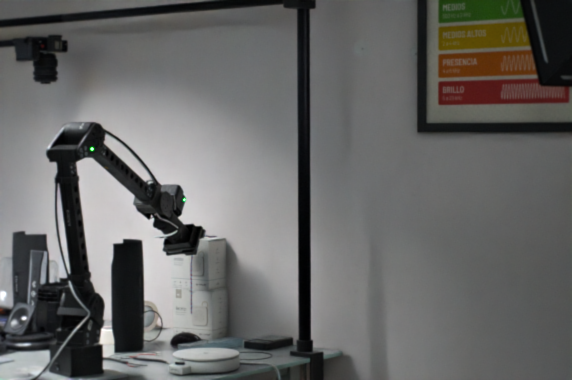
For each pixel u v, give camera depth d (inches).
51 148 119.24
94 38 157.93
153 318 149.17
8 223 169.94
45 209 165.10
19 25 156.76
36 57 151.85
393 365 131.71
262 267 142.32
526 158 121.05
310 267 131.92
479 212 124.53
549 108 118.95
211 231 146.94
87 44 158.77
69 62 161.01
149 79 152.21
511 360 122.99
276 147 140.32
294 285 139.54
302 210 131.24
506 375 123.40
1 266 171.25
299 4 128.85
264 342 136.13
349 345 135.16
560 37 86.35
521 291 121.99
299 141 131.04
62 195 119.65
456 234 126.28
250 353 133.99
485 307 124.55
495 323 123.92
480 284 124.80
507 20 121.32
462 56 124.60
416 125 128.69
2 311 160.82
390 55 130.32
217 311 143.34
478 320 125.11
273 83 140.20
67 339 118.48
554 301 119.84
